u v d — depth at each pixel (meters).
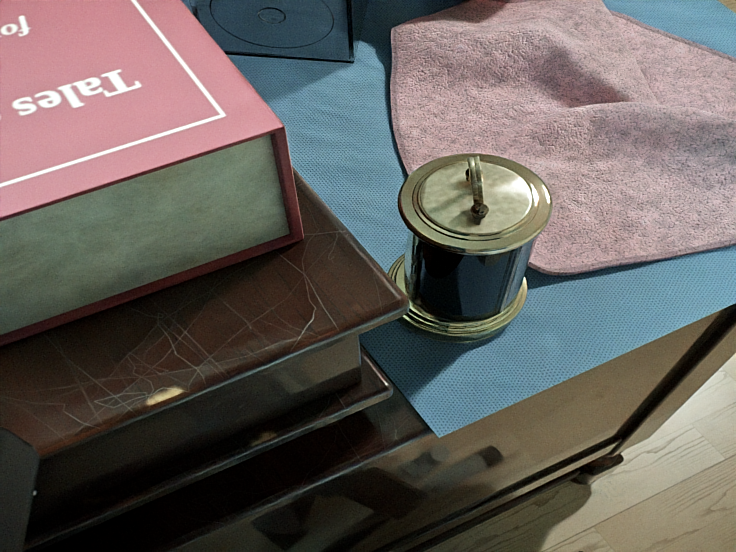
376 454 0.404
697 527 1.122
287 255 0.289
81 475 0.311
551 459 0.831
